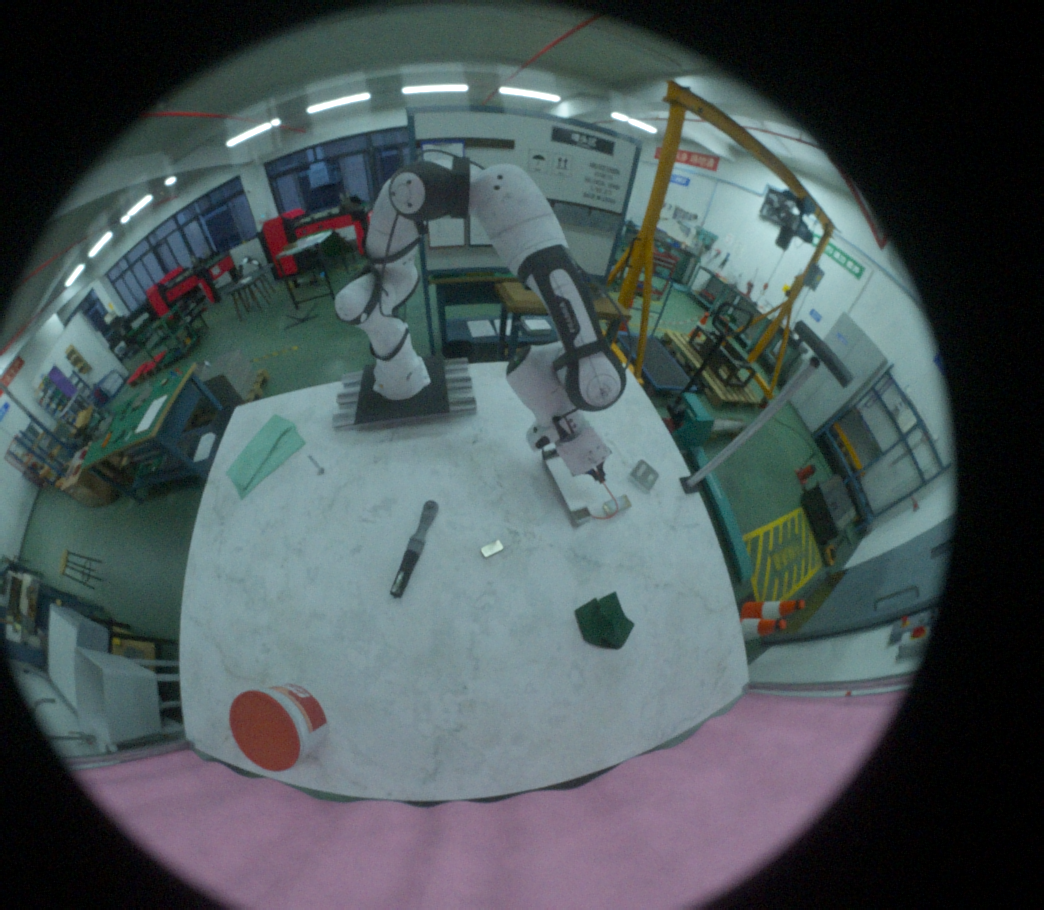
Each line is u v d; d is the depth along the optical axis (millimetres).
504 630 552
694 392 2211
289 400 915
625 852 117
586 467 569
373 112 2248
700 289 3751
